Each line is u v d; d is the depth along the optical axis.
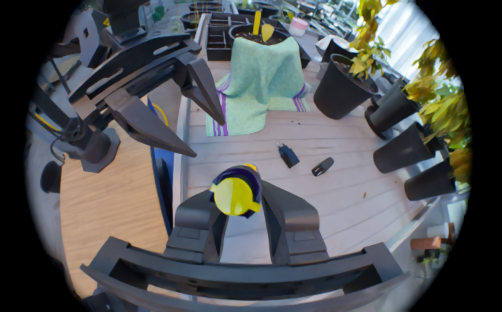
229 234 0.323
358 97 0.413
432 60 0.340
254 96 0.478
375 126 0.605
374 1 0.305
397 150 0.393
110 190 0.385
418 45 1.515
